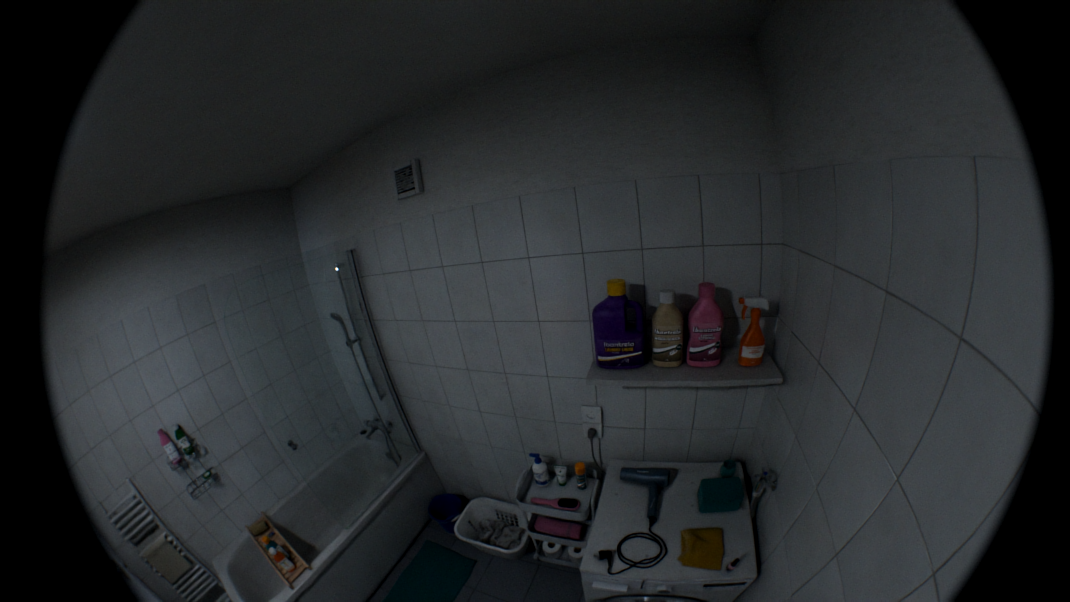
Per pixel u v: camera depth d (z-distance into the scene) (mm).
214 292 1039
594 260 1014
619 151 873
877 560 147
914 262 224
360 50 526
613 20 600
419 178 1119
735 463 950
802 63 401
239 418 1106
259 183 1171
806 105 460
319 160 1262
